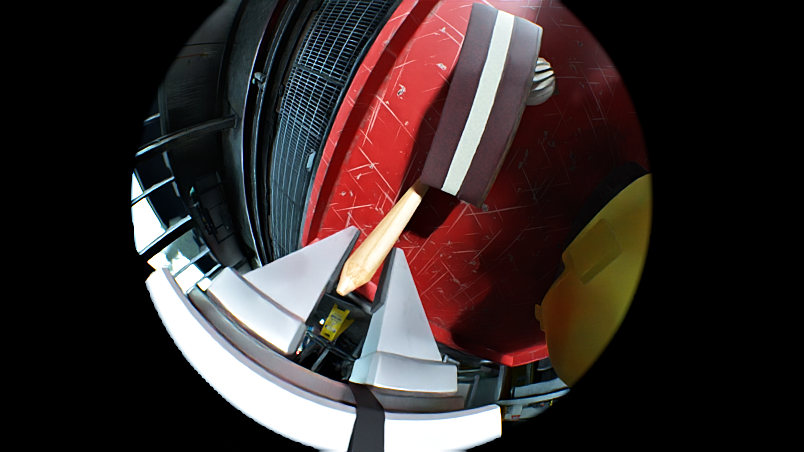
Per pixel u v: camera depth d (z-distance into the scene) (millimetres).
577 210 99
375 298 59
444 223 168
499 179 128
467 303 205
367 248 67
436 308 236
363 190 191
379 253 68
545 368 1005
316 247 57
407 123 141
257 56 868
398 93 132
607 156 65
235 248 4286
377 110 146
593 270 55
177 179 1427
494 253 158
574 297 66
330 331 2015
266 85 985
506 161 120
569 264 85
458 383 624
